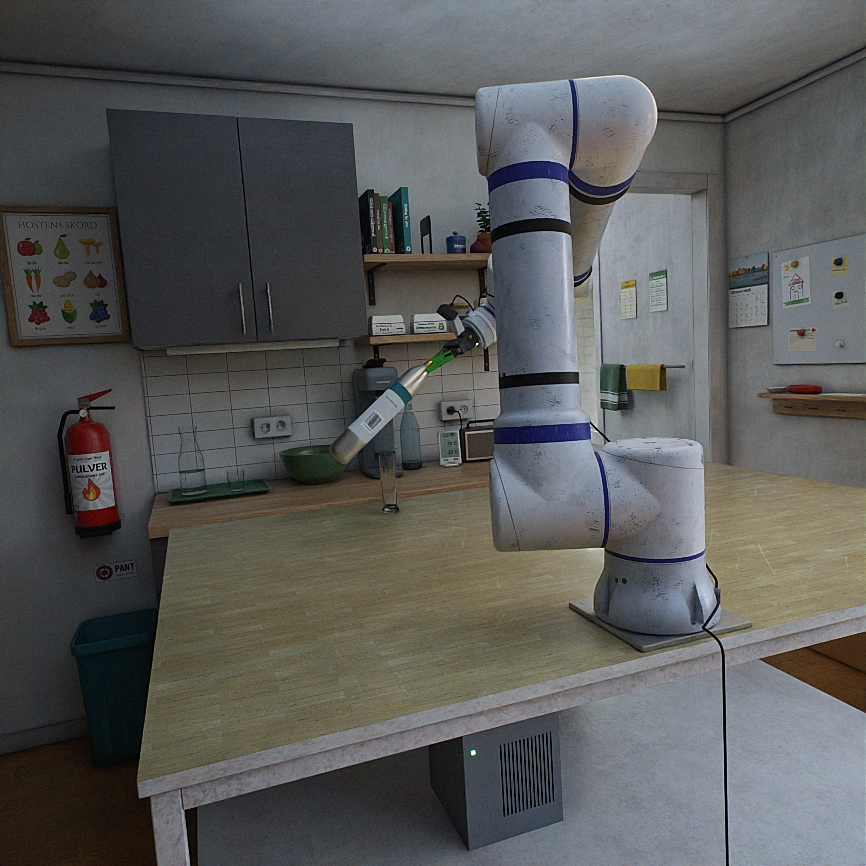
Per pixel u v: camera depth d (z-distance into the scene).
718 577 1.287
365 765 1.888
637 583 1.049
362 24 2.201
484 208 2.956
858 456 2.850
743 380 3.392
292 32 2.225
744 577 1.279
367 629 1.143
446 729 0.892
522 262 1.043
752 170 3.218
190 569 1.559
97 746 2.346
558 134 1.040
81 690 2.322
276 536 1.812
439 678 0.953
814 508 1.751
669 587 1.033
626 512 1.026
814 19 2.380
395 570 1.453
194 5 2.028
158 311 2.222
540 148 1.036
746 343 3.351
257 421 2.660
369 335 2.639
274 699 0.923
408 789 1.772
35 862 1.922
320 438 2.789
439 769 1.692
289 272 2.354
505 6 2.145
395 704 0.889
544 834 1.577
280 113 2.634
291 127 2.315
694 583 1.043
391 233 2.643
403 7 2.111
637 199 4.021
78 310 2.447
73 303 2.439
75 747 2.503
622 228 4.180
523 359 1.048
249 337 2.327
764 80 2.910
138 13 2.054
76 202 2.424
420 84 2.708
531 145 1.035
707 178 3.331
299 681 0.971
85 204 2.434
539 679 0.932
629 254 4.140
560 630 1.090
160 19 2.095
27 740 2.511
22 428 2.428
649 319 4.022
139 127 2.158
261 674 1.001
